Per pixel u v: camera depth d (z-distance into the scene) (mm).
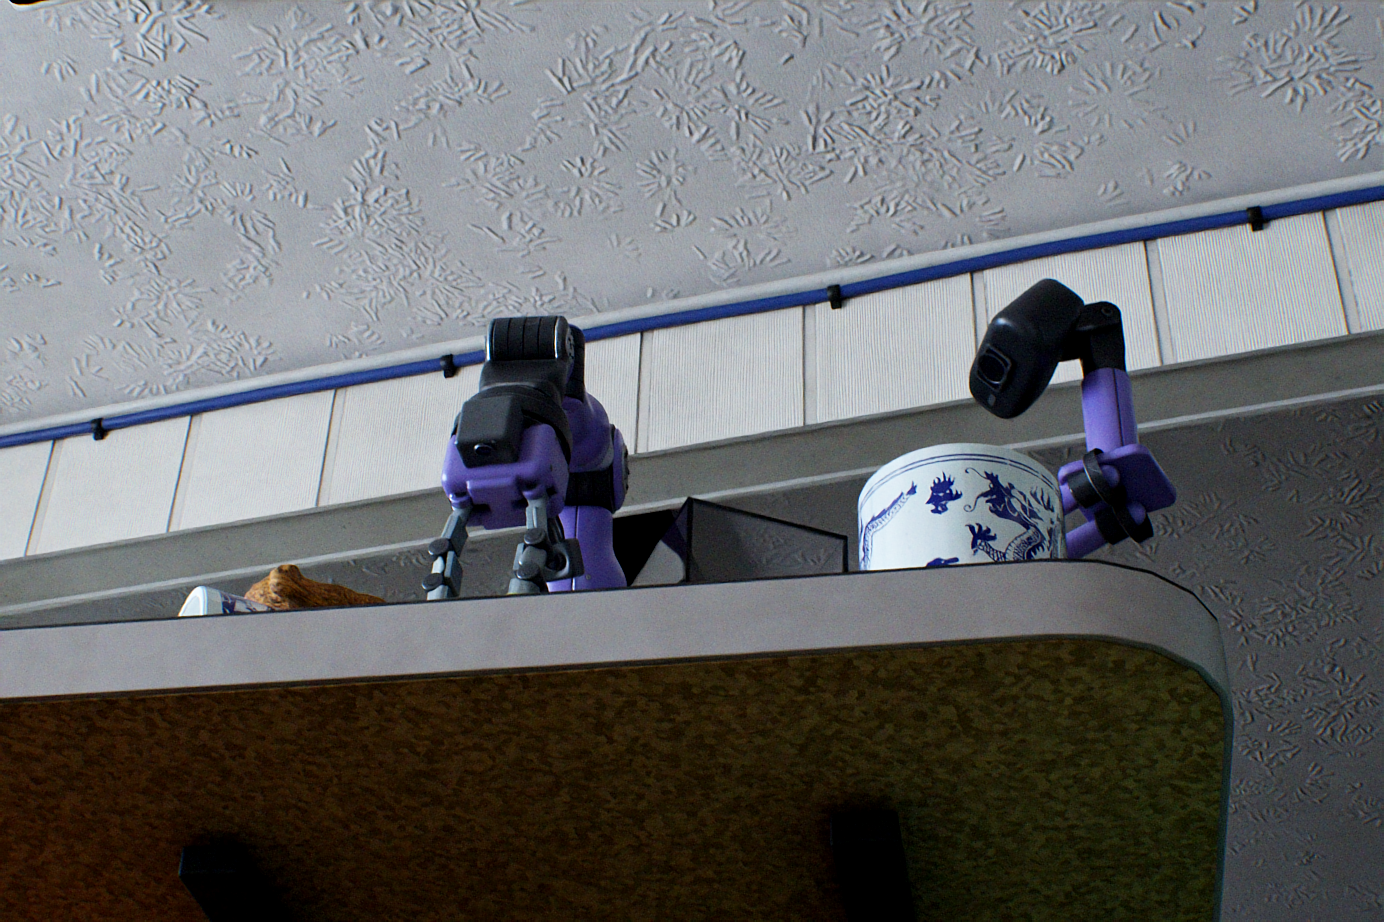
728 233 3970
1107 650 895
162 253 4050
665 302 4114
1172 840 1016
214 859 1025
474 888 1073
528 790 997
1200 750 954
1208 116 3714
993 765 968
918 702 930
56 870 1073
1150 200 3873
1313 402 3773
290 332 4212
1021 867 1040
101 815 1028
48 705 953
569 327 1360
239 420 4289
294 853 1050
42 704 952
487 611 939
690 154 3820
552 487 1260
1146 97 3686
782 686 923
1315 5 3520
